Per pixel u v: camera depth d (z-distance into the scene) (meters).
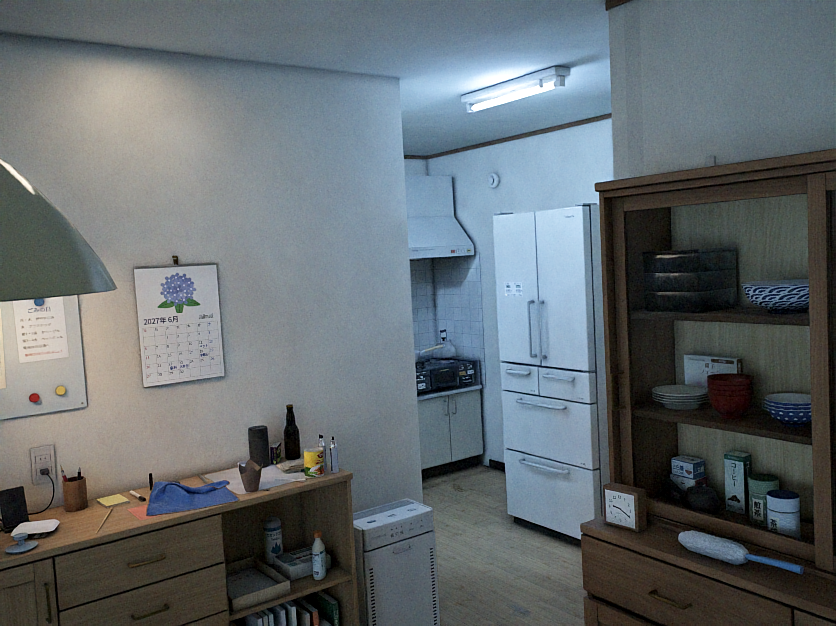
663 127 2.500
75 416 2.805
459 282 6.295
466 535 4.728
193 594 2.625
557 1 2.611
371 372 3.551
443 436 5.959
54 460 2.763
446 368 5.996
